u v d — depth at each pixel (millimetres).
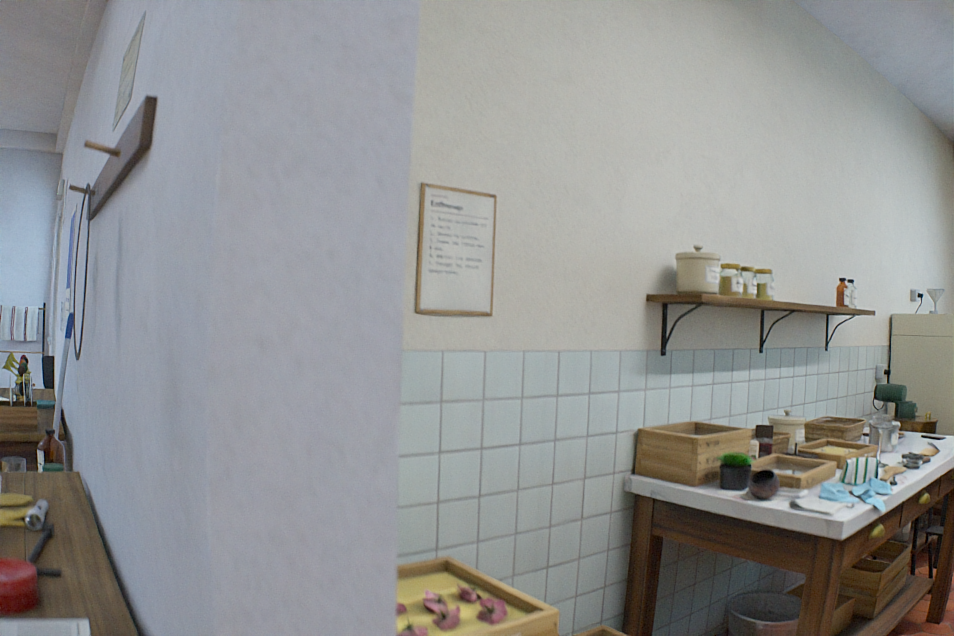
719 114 2427
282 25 613
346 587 655
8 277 5459
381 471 682
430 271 1659
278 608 610
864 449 2164
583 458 1984
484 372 1767
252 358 603
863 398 3302
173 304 711
